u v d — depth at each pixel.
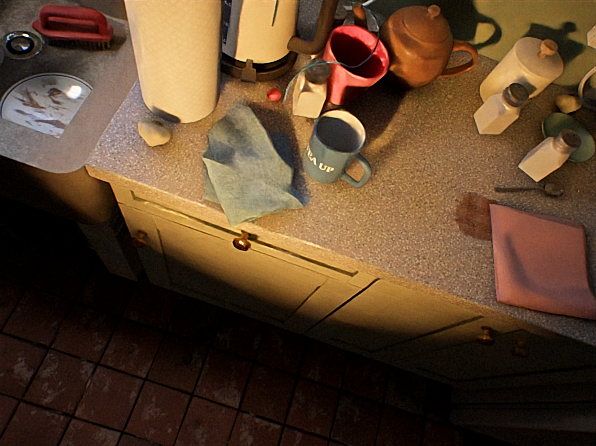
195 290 1.255
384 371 1.498
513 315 0.661
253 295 1.122
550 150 0.726
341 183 0.693
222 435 1.315
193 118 0.674
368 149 0.732
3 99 0.844
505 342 0.862
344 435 1.387
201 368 1.384
